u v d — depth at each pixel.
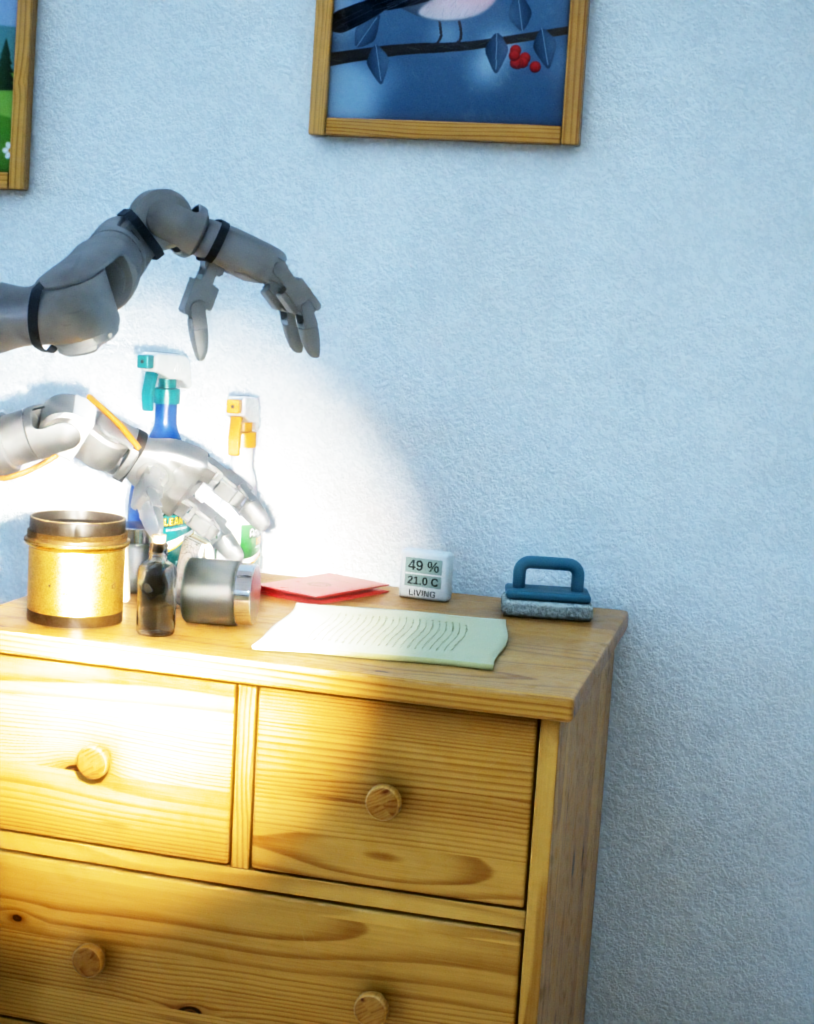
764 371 1.890
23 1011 1.671
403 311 1.983
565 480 1.959
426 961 1.559
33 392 2.110
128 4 2.023
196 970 1.618
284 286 1.581
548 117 1.902
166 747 1.599
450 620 1.780
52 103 2.061
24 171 2.060
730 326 1.894
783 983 1.962
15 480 2.129
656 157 1.893
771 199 1.867
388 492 2.012
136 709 1.602
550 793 1.511
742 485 1.911
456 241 1.959
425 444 1.995
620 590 1.958
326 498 2.031
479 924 1.550
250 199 2.013
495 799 1.526
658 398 1.923
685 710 1.955
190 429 2.064
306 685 1.534
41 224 2.082
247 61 1.995
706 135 1.877
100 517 1.710
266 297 1.622
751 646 1.928
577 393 1.944
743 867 1.959
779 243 1.871
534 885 1.524
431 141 1.953
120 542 1.650
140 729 1.603
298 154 1.993
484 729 1.521
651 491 1.936
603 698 1.868
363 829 1.560
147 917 1.624
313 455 2.029
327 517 2.034
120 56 2.033
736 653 1.933
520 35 1.899
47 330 1.384
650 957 1.998
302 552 2.046
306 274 2.007
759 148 1.864
